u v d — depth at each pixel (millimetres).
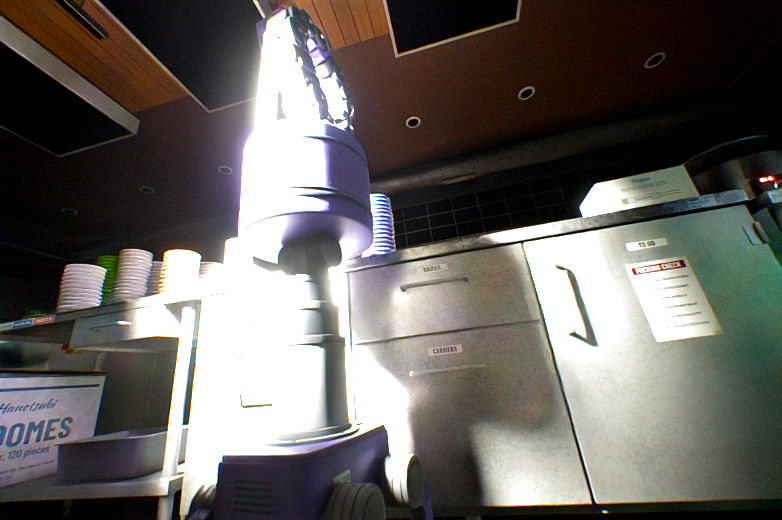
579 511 764
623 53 2876
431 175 3853
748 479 698
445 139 3711
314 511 487
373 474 640
